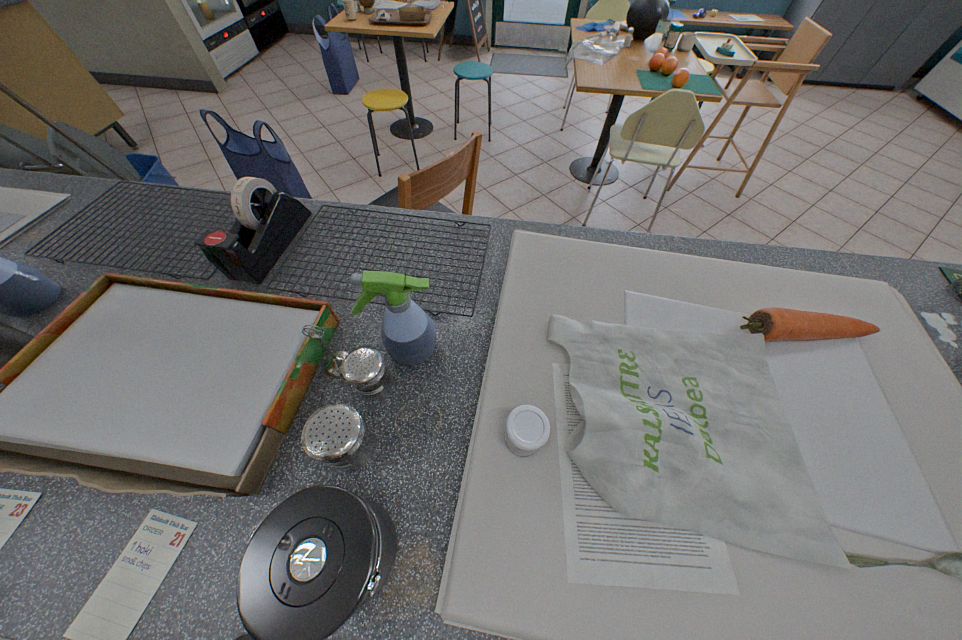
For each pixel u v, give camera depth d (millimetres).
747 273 676
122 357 508
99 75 3052
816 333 551
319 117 2833
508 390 521
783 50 1920
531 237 725
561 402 511
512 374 537
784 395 526
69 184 826
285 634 276
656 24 1796
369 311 624
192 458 428
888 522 429
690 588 386
